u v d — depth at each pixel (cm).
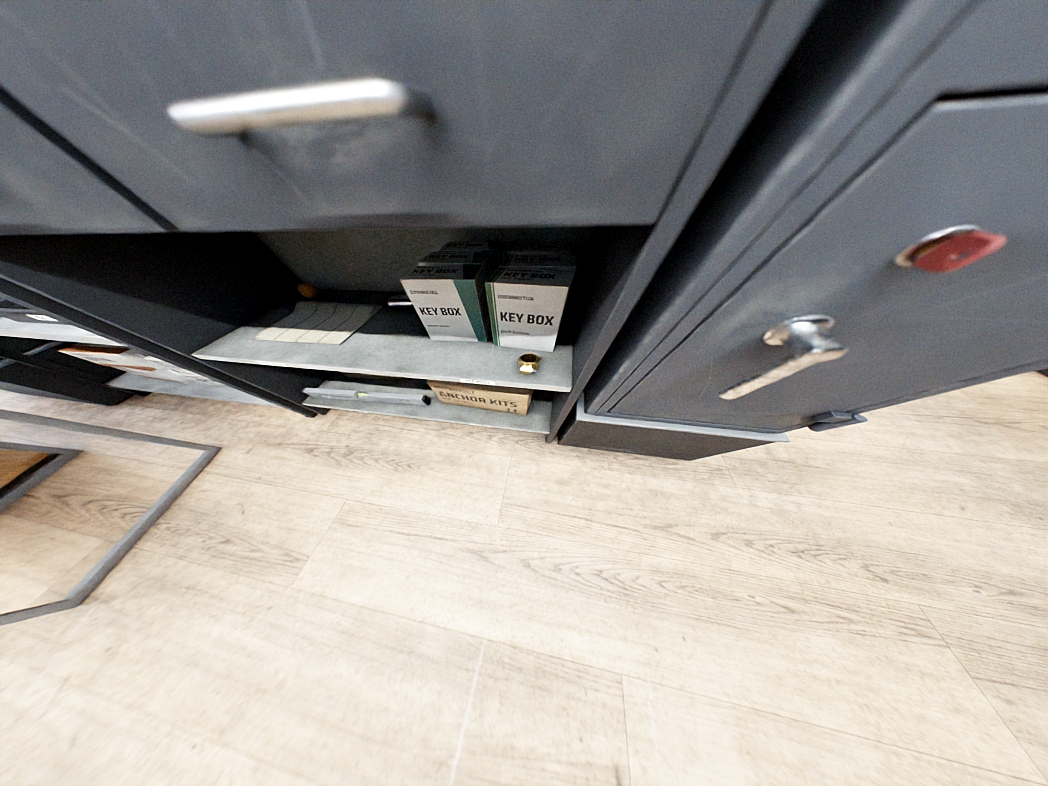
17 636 48.6
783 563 50.7
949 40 8.7
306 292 64.4
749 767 34.7
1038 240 13.4
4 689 43.6
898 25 8.6
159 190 17.7
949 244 13.6
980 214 12.7
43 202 20.2
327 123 12.9
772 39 8.9
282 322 57.5
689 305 20.7
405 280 36.0
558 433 74.5
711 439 47.9
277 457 75.0
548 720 38.4
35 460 73.2
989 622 43.4
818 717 37.4
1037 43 8.5
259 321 59.5
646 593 48.5
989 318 17.8
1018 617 43.7
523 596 49.1
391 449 75.0
